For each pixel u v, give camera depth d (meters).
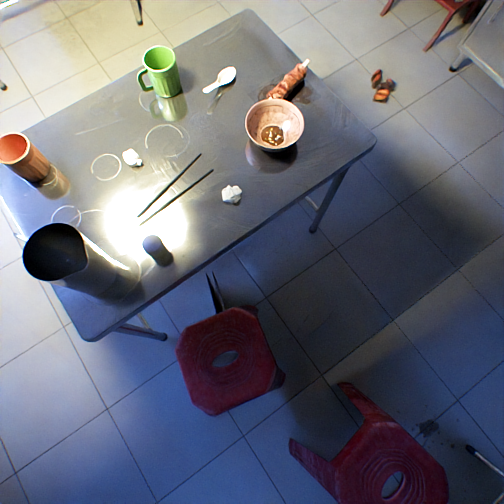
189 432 1.407
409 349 1.508
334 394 1.452
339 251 1.639
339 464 0.989
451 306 1.564
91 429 1.408
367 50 2.000
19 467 1.367
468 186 1.744
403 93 1.911
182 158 0.931
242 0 2.110
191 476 1.362
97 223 0.874
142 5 2.094
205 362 1.064
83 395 1.446
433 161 1.786
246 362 1.065
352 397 1.266
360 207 1.708
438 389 1.460
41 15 2.066
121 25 2.047
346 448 1.026
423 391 1.457
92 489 1.346
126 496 1.340
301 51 1.995
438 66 1.967
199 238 0.864
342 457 1.004
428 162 1.784
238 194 0.874
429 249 1.644
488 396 1.452
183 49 1.042
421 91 1.916
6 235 1.654
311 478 1.360
